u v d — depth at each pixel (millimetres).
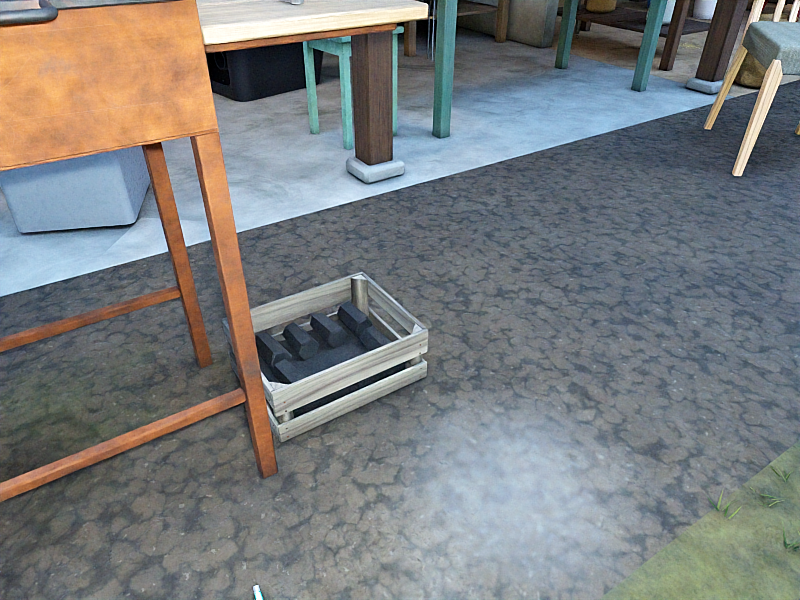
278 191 2140
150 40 644
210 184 762
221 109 2921
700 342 1443
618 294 1612
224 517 1035
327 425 1213
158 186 1096
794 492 1086
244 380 958
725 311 1550
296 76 3175
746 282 1665
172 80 676
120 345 1420
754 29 2316
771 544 1000
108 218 1867
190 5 649
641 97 3132
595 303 1576
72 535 1005
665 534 1013
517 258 1766
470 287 1636
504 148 2508
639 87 3204
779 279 1679
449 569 959
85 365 1361
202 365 1351
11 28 573
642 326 1495
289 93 3156
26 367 1354
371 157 2178
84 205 1829
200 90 698
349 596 921
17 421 1218
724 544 999
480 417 1234
